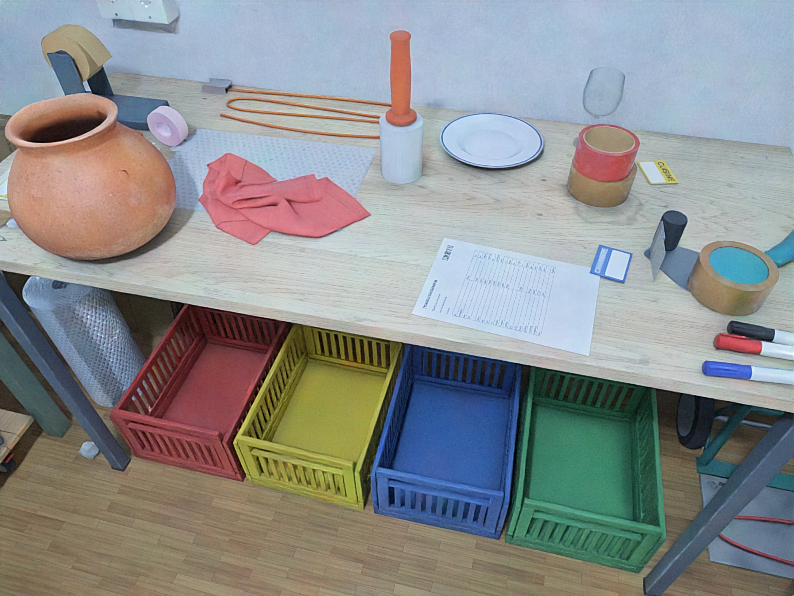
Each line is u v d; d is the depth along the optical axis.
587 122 1.155
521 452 1.307
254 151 1.085
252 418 1.383
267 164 1.055
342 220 0.933
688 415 1.467
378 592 1.286
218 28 1.196
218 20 1.184
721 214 0.948
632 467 1.466
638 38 1.025
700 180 1.013
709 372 0.717
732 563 1.319
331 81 1.221
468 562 1.328
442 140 1.074
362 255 0.885
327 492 1.393
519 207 0.964
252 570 1.319
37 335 1.133
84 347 1.439
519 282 0.842
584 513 1.180
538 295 0.824
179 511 1.415
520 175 1.027
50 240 0.795
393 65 0.887
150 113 1.058
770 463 0.853
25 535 1.377
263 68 1.236
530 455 1.503
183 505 1.425
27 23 1.293
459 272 0.857
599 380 1.470
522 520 1.256
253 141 1.109
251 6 1.147
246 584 1.299
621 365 0.739
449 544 1.357
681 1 0.970
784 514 1.394
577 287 0.834
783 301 0.814
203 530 1.382
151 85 1.268
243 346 1.737
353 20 1.120
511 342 0.766
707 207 0.961
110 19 1.239
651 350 0.755
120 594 1.286
